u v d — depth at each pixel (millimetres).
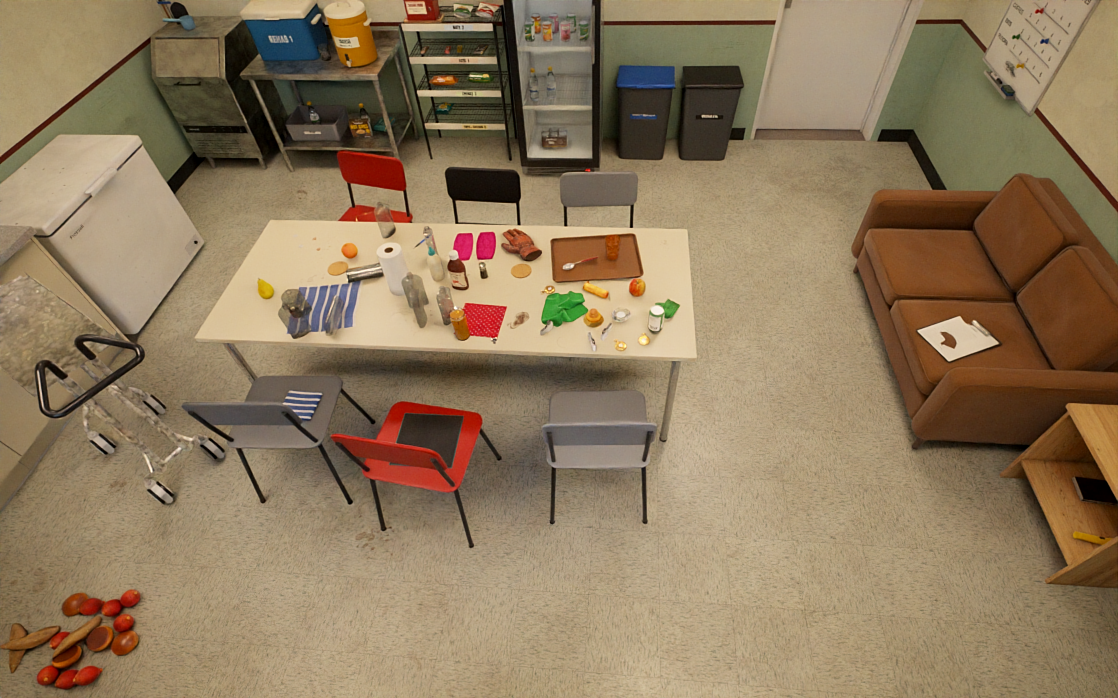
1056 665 2332
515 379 3343
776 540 2694
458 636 2479
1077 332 2580
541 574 2633
